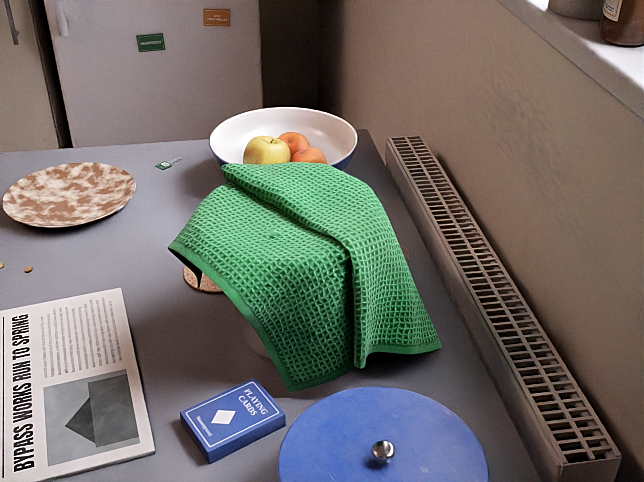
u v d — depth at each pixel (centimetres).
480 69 118.6
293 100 287.4
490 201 119.1
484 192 121.3
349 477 66.4
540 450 82.7
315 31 274.0
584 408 84.7
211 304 98.1
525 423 86.3
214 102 214.4
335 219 80.7
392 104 175.7
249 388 82.9
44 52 210.9
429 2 141.5
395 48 168.7
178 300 98.8
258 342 88.0
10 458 76.4
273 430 80.0
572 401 85.7
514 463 77.0
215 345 91.5
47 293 99.9
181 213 116.8
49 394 83.8
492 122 115.5
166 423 81.1
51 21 195.0
